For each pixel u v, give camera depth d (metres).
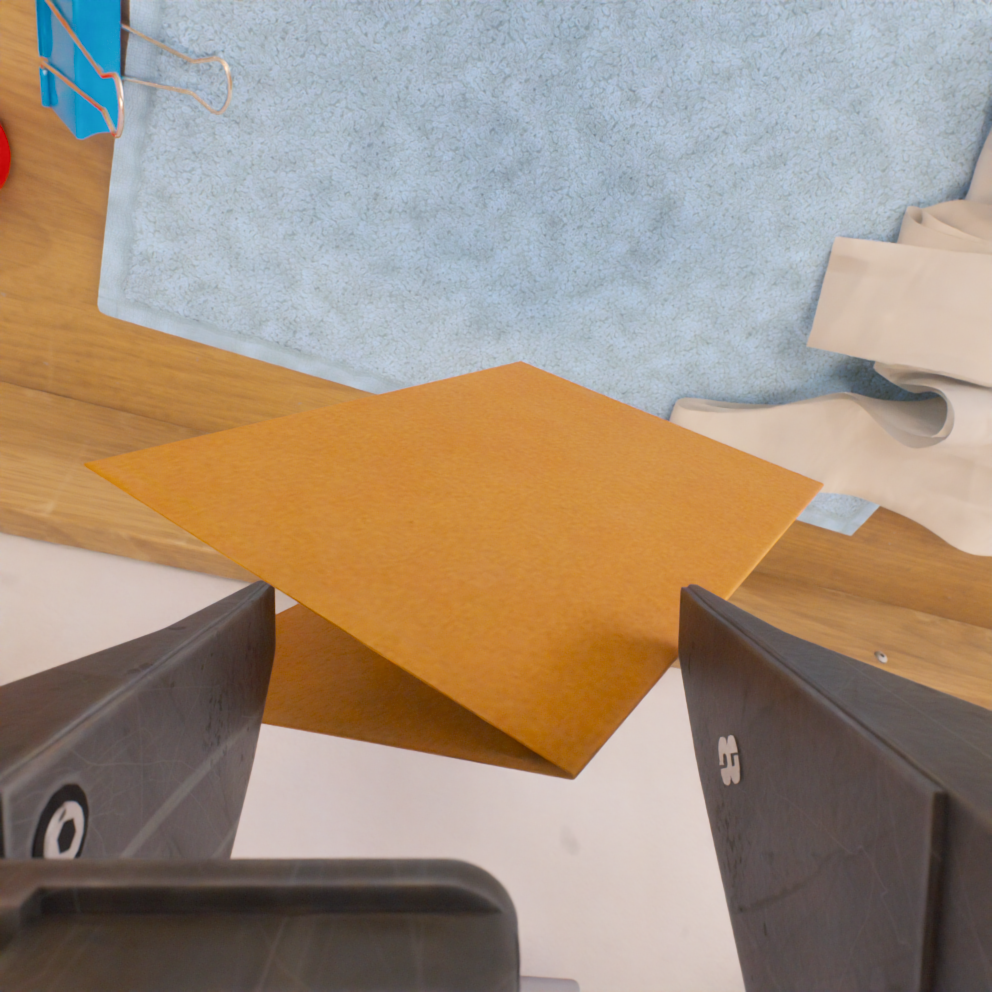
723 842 0.111
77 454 0.348
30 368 0.357
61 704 0.078
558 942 0.302
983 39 0.284
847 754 0.078
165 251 0.319
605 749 0.370
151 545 0.336
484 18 0.270
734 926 0.107
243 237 0.317
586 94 0.288
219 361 0.360
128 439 0.364
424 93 0.285
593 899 0.318
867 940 0.075
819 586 0.494
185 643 0.098
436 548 0.148
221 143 0.293
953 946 0.064
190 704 0.097
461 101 0.288
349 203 0.311
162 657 0.093
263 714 0.139
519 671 0.121
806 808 0.087
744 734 0.104
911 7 0.276
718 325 0.358
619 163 0.306
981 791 0.064
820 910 0.084
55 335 0.347
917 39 0.283
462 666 0.119
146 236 0.315
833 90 0.293
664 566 0.162
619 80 0.286
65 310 0.339
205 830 0.103
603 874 0.327
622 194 0.314
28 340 0.347
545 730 0.110
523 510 0.170
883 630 0.487
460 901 0.051
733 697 0.108
